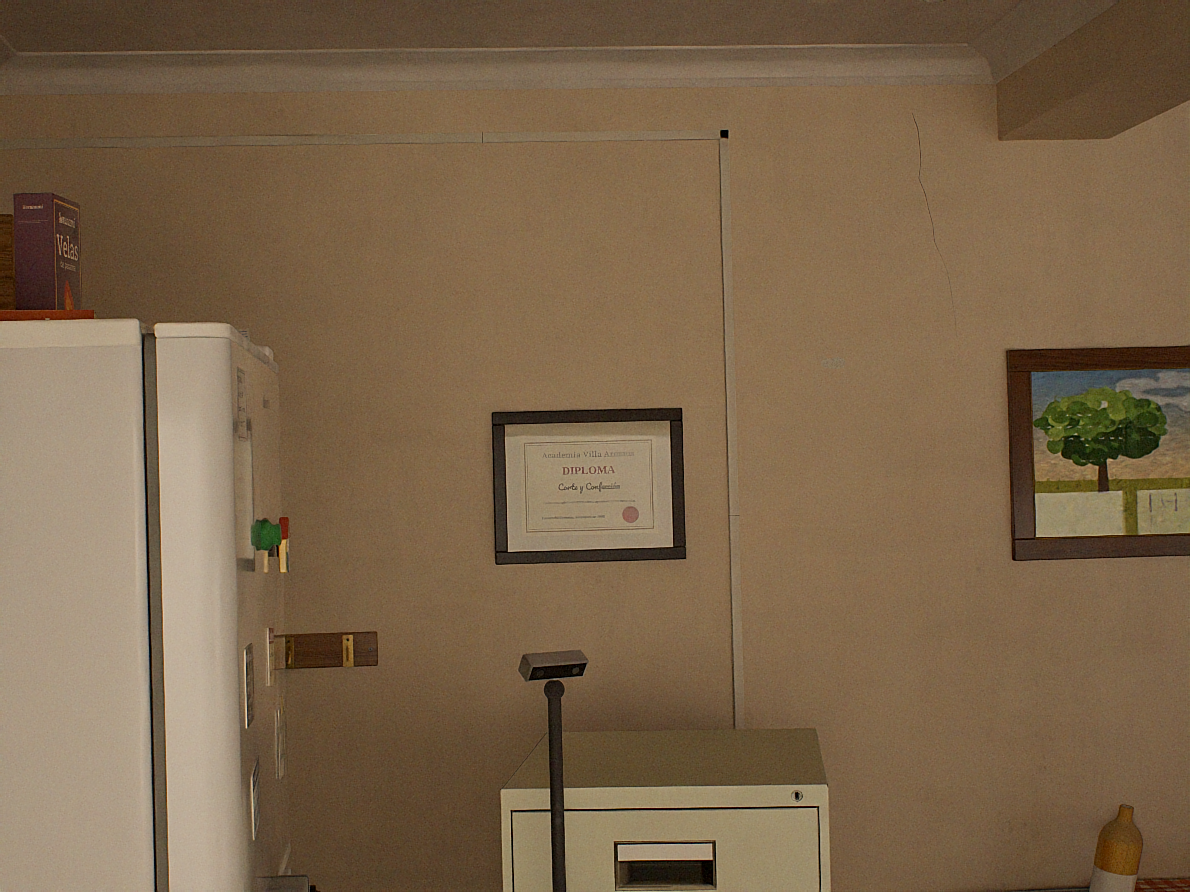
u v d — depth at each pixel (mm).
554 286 4351
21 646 1644
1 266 2555
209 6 3827
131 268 4281
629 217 4365
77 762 1647
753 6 3946
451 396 4331
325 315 4312
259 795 1844
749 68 4372
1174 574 4450
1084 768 4429
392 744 4311
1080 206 4444
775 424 4385
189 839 1653
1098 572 4437
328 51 4240
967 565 4414
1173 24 3407
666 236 4371
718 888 2888
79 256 2211
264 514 2019
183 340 1658
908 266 4412
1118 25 3668
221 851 1658
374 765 4308
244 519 1776
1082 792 4428
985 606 4416
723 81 4376
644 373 4364
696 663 4365
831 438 4394
